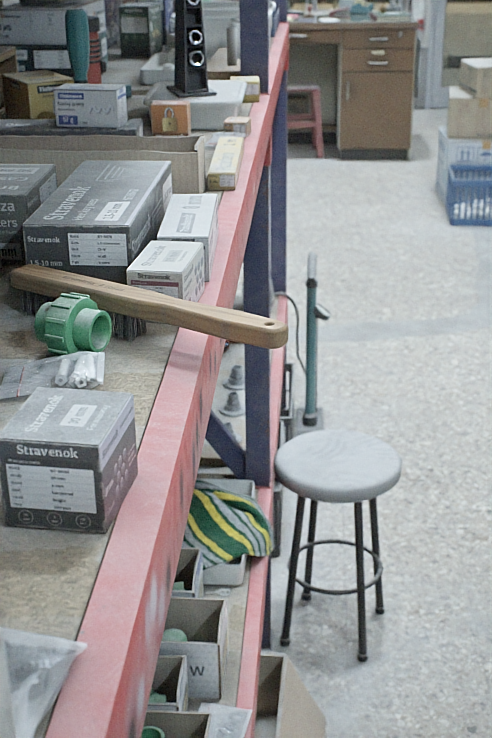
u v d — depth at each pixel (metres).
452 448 3.310
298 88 6.831
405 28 6.537
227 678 1.715
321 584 2.663
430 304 4.478
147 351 0.846
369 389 3.713
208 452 2.369
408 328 4.232
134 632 0.526
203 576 1.942
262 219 2.036
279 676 2.188
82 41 1.445
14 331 0.888
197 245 0.946
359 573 2.325
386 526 2.905
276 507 2.710
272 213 3.264
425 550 2.796
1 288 0.987
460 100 5.688
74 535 0.602
